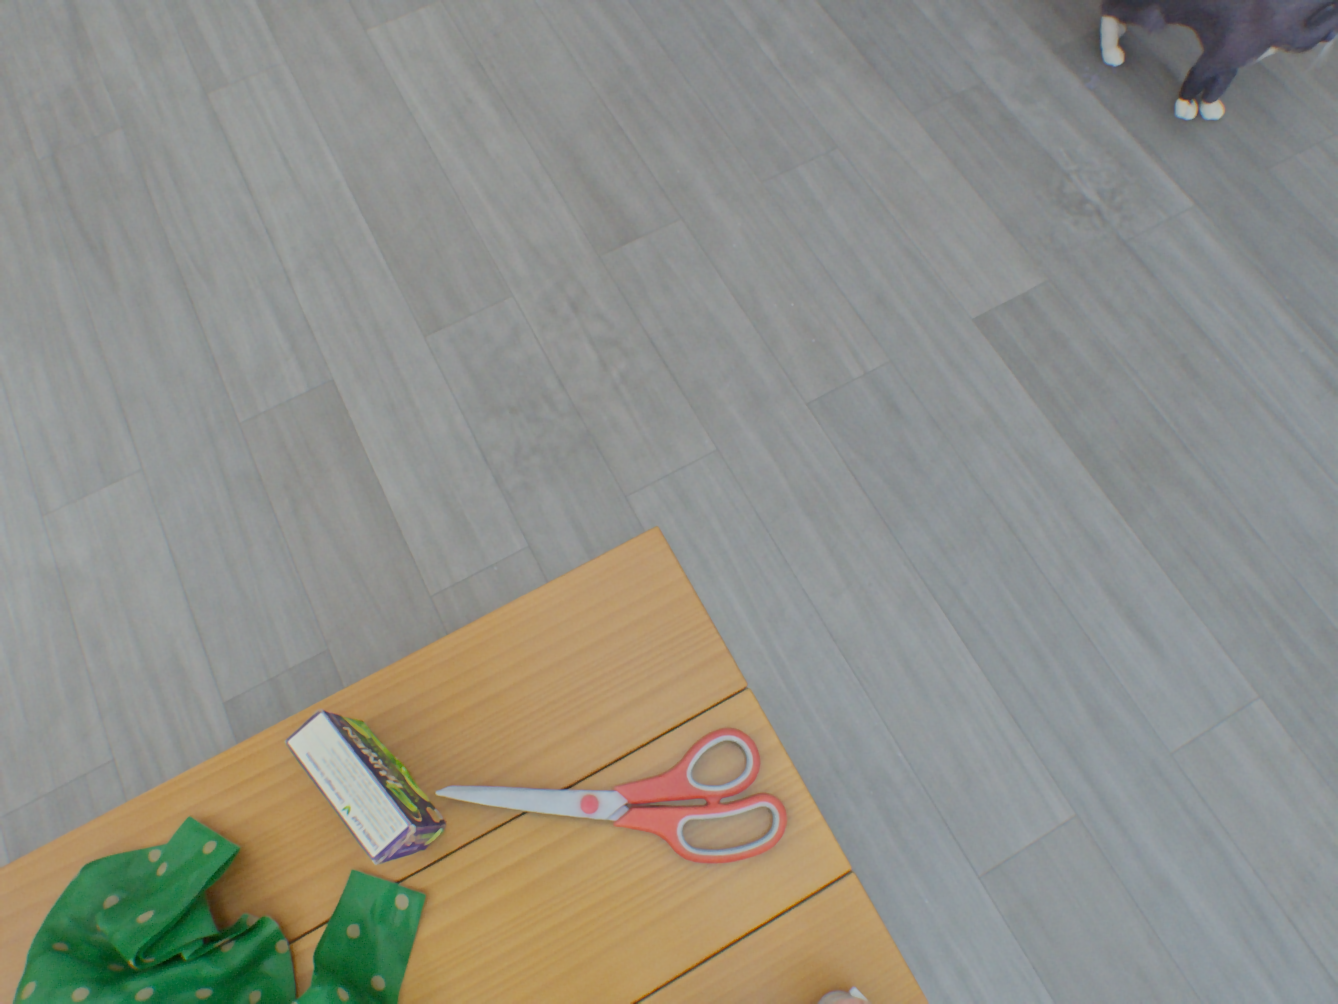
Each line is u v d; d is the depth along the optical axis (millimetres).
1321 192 1585
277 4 1785
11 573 1358
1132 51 1710
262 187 1618
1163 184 1595
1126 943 1156
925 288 1520
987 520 1369
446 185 1613
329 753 447
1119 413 1431
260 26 1763
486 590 1339
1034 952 1154
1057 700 1269
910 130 1645
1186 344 1476
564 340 1492
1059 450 1409
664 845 496
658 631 540
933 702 1271
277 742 519
